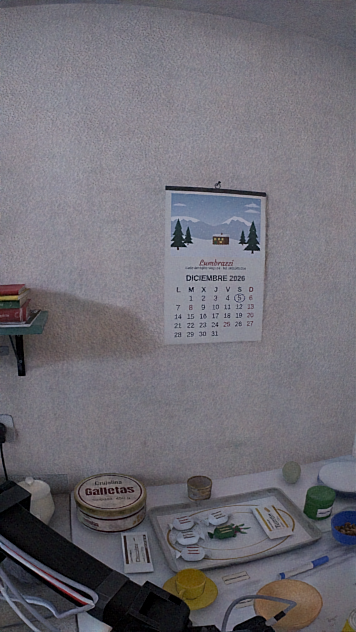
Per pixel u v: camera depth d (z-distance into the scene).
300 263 1.174
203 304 1.118
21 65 0.893
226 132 1.056
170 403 1.158
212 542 0.907
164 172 1.040
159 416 1.158
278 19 0.967
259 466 1.269
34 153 0.955
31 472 1.102
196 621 0.652
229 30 0.996
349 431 1.334
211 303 1.123
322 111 1.106
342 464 1.197
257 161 1.090
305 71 1.070
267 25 1.015
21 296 0.863
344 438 1.335
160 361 1.130
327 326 1.233
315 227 1.165
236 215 1.095
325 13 0.881
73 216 1.009
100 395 1.109
